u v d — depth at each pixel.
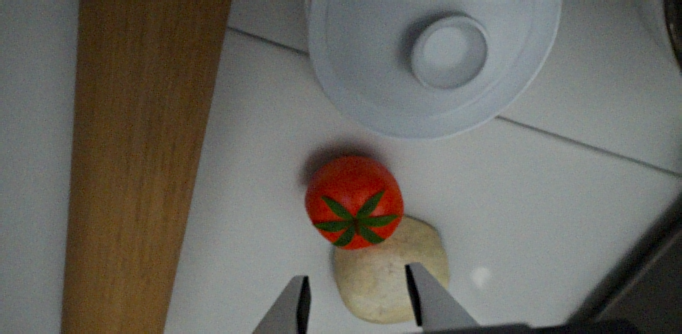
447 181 0.342
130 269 0.278
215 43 0.231
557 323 0.436
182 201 0.275
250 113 0.300
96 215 0.259
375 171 0.297
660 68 0.312
